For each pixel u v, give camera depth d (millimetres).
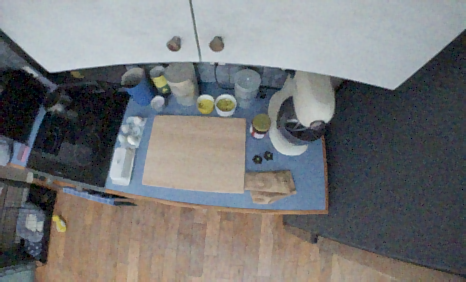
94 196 829
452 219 210
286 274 1325
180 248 1407
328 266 1334
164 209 1528
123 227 1448
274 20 250
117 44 305
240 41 301
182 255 1385
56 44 279
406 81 369
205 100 854
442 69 251
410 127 361
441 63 251
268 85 895
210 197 713
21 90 702
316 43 281
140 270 1311
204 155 756
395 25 200
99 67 780
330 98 482
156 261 1353
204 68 808
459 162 215
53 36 256
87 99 887
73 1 196
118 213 1493
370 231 465
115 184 720
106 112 852
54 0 183
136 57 346
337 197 711
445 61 239
